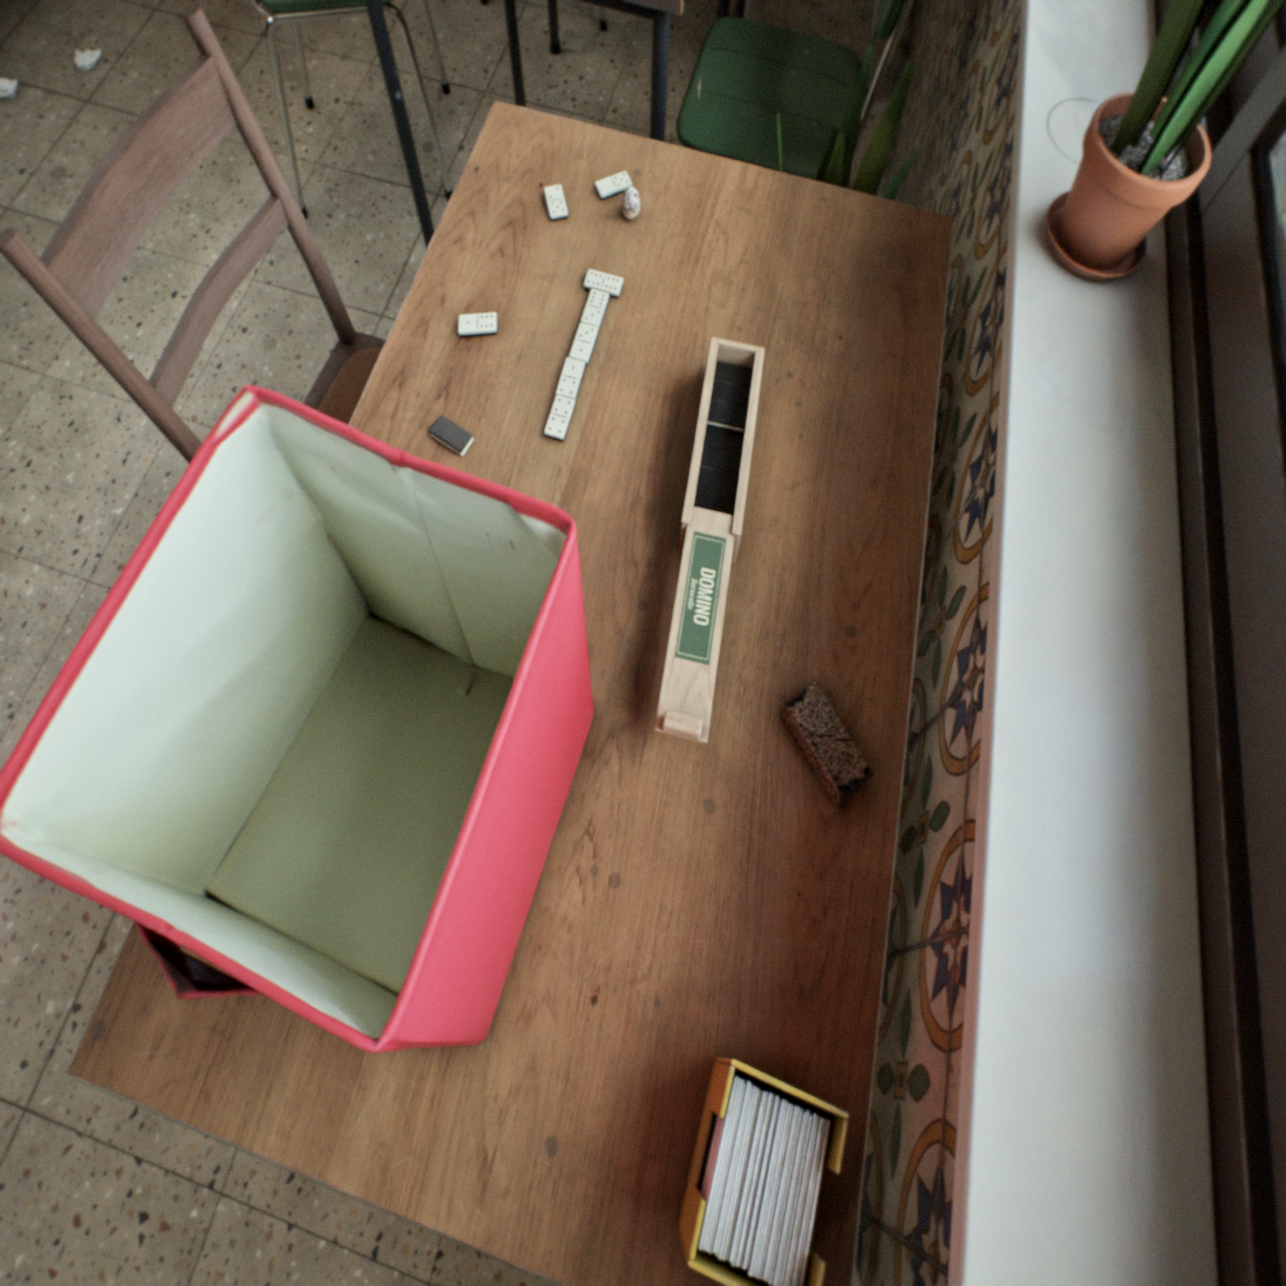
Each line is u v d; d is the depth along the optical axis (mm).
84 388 1770
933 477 957
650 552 777
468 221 943
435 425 819
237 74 2190
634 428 833
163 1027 609
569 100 2176
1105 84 786
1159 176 617
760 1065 609
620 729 709
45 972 1313
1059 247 693
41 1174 1205
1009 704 534
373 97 2165
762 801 687
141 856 506
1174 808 510
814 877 664
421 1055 606
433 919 371
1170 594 569
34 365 1792
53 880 374
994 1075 449
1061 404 632
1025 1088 447
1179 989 468
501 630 626
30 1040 1274
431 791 650
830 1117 534
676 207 959
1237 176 626
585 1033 615
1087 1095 446
